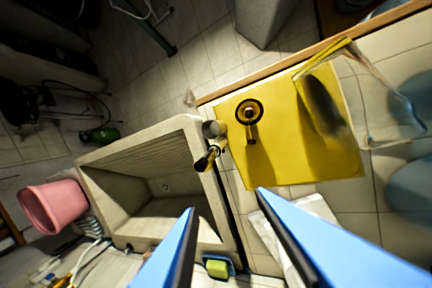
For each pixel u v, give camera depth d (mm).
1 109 953
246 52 943
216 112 248
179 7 1026
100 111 1688
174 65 1166
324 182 214
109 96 1559
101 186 555
